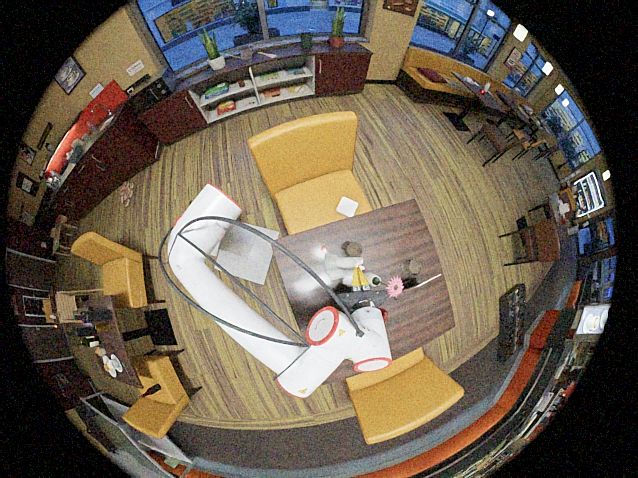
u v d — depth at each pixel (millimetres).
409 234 765
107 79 501
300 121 763
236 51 1174
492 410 801
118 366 563
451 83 1517
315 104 1861
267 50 1212
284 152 869
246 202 1597
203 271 358
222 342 1343
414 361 883
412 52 1291
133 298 999
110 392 978
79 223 1621
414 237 763
